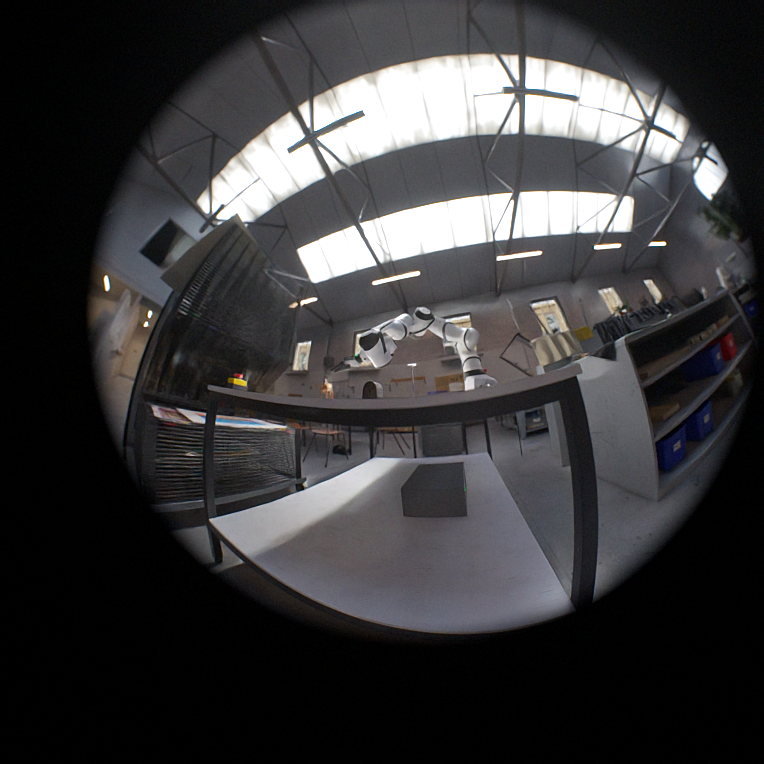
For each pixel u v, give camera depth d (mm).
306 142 1908
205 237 830
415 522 481
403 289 7133
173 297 746
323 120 3072
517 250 6080
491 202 5214
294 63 1235
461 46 1555
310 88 1589
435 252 6284
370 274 6790
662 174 2853
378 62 1890
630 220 4622
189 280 782
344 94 2555
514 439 2286
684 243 3308
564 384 269
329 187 4924
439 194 5160
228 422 683
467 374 977
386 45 1455
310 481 1115
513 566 179
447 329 1094
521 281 6770
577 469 190
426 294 7236
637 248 5234
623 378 580
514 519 397
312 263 6506
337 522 432
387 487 851
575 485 182
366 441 3417
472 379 940
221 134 1915
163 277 603
